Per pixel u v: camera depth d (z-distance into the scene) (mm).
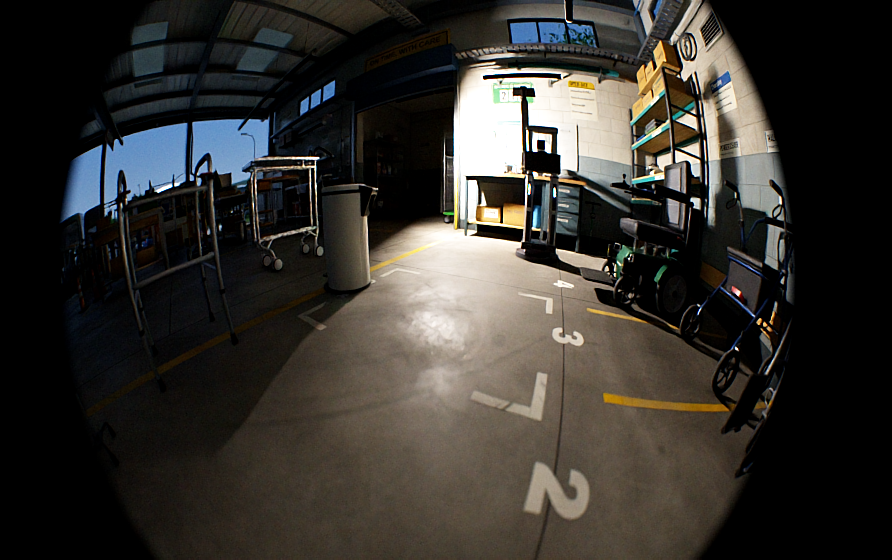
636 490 275
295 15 2467
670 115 997
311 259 2262
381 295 1453
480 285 1606
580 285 1582
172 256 3055
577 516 294
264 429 511
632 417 486
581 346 895
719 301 759
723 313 686
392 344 983
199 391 544
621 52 1792
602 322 1061
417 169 7194
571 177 2462
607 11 1578
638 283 1152
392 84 3765
